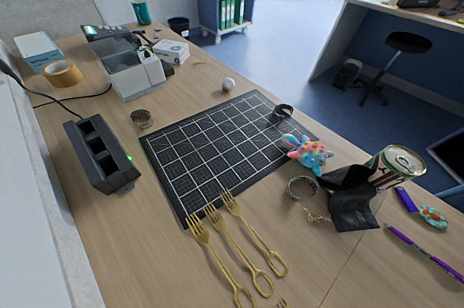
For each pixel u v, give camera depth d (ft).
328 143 1.589
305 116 1.790
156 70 1.892
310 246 1.096
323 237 1.128
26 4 2.303
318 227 1.163
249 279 0.989
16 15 2.307
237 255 1.056
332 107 5.662
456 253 1.097
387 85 6.489
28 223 0.694
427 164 4.463
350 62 5.729
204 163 1.415
